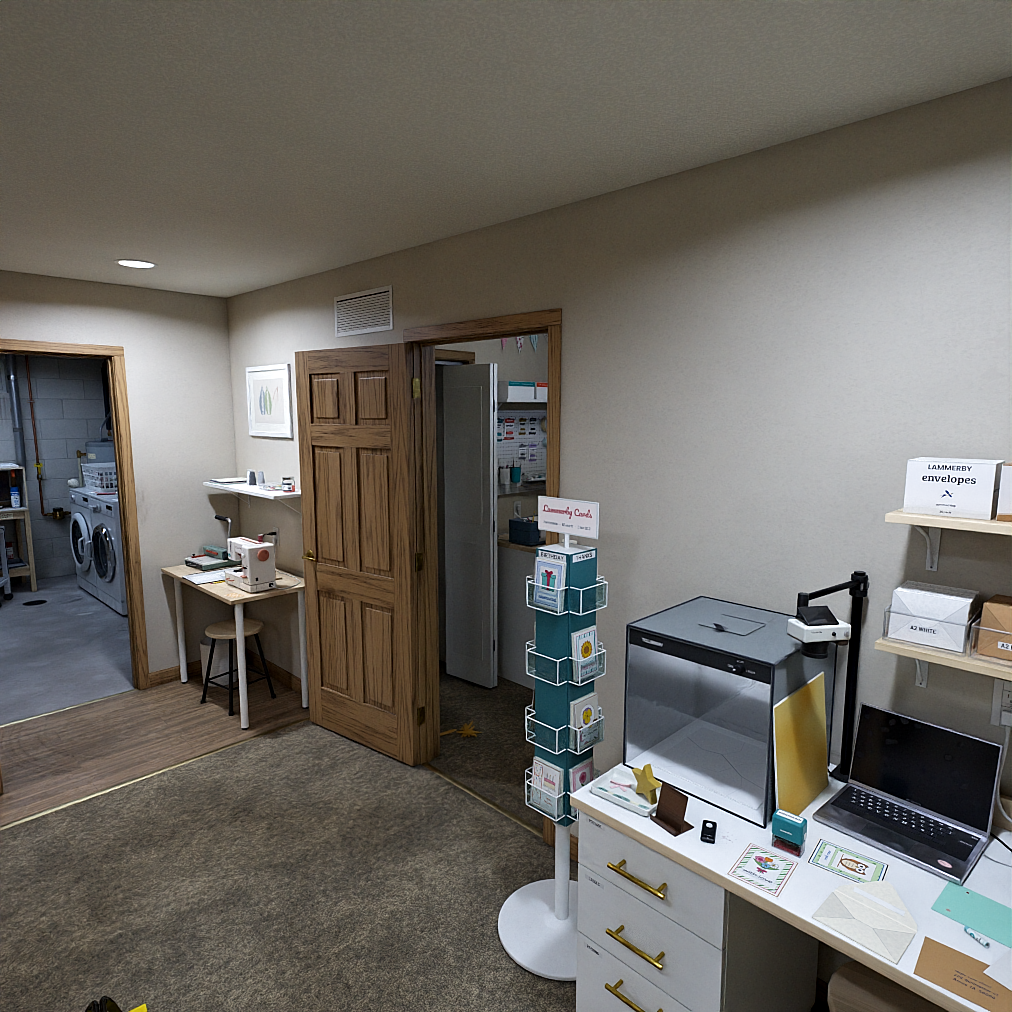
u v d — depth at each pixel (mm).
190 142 1820
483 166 1982
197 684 4280
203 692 3996
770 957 1665
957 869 1428
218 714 3860
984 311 1543
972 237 1546
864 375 1729
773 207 1849
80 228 2697
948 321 1592
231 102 1583
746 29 1280
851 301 1734
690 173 2009
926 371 1633
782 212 1833
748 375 1943
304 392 3450
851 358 1747
